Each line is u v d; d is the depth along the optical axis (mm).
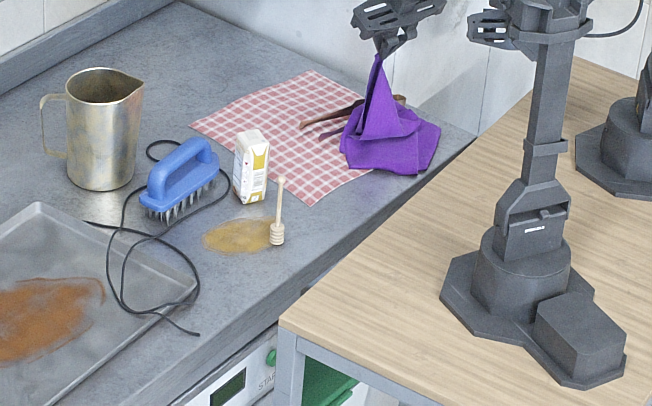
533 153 2080
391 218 2361
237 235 2340
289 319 2161
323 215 2397
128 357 2112
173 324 2152
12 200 2370
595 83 2715
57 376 2067
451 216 2376
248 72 2706
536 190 2113
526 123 2596
